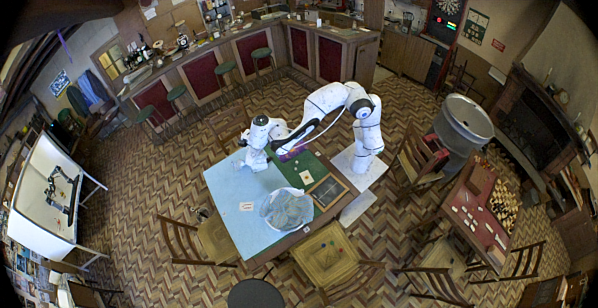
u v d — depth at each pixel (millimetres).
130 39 2195
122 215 1780
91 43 1517
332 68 2362
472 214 867
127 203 1899
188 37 2173
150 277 1322
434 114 2443
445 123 1374
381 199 1772
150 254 1493
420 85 2916
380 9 1630
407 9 2384
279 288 1350
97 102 2282
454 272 876
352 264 1066
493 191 905
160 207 1865
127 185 2089
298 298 1287
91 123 2418
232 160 1290
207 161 2233
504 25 1049
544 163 982
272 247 926
